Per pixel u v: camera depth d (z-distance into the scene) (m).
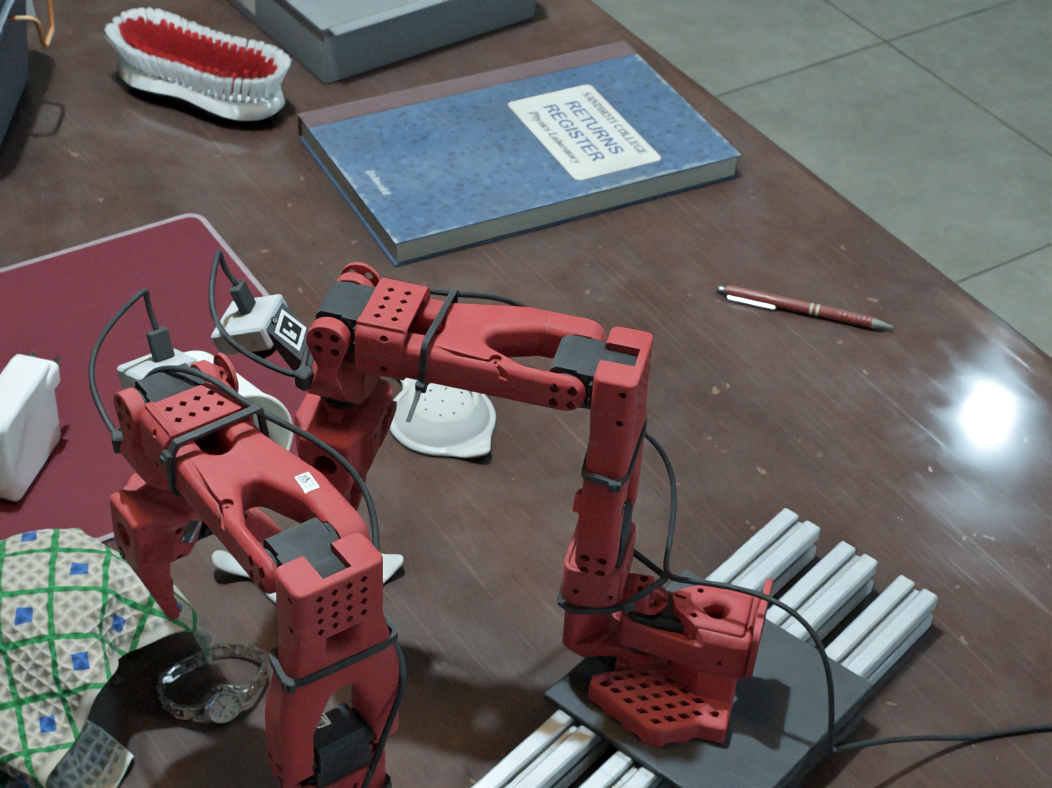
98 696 1.234
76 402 1.442
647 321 1.553
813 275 1.611
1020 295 2.941
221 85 1.706
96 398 1.069
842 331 1.556
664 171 1.674
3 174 1.664
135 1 1.896
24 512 1.352
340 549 0.944
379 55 1.816
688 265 1.613
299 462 0.997
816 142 3.235
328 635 0.947
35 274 1.556
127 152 1.698
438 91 1.753
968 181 3.169
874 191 3.134
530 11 1.902
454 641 1.284
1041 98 3.377
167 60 1.730
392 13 1.785
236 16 1.884
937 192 3.141
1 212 1.622
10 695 1.150
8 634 1.151
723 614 1.181
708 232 1.650
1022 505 1.411
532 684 1.259
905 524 1.390
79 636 1.152
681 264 1.613
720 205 1.681
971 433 1.469
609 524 1.102
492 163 1.670
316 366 1.106
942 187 3.152
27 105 1.747
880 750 1.232
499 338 1.093
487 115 1.727
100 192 1.651
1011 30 3.552
